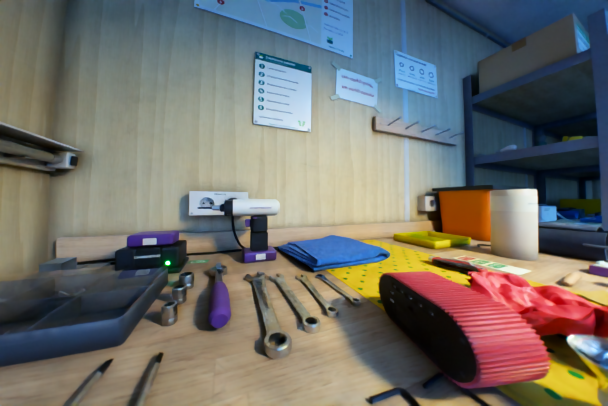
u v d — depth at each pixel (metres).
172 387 0.142
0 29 0.305
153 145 0.506
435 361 0.160
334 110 0.720
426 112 0.913
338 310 0.252
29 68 0.364
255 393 0.139
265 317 0.225
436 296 0.174
